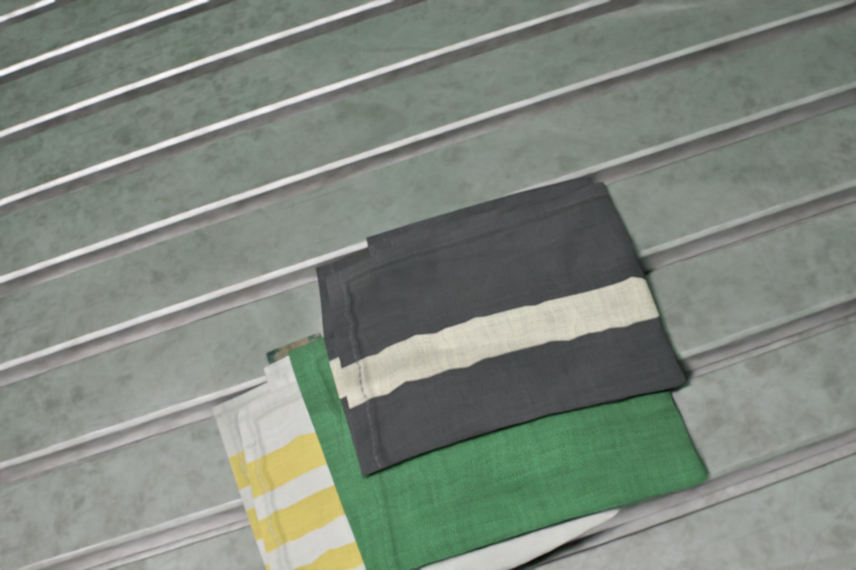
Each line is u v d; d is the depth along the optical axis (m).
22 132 0.533
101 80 0.537
